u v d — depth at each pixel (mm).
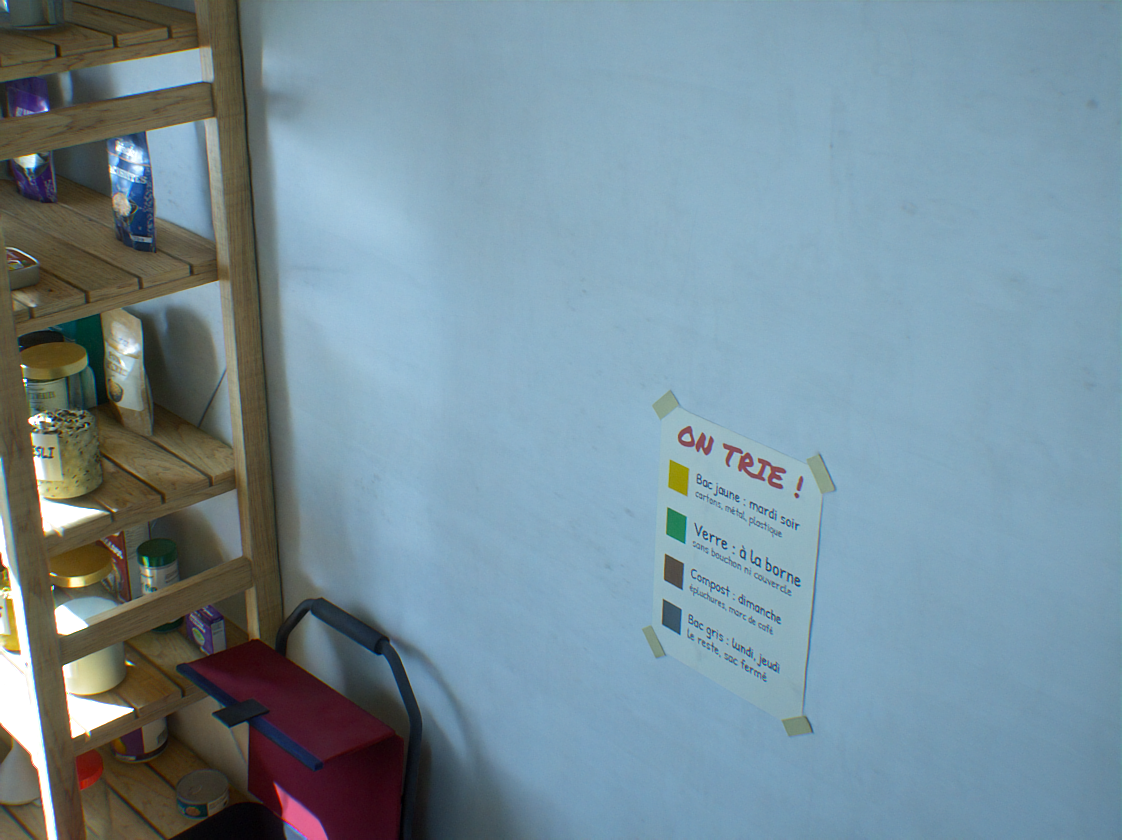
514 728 2045
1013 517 1380
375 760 2140
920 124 1346
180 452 2385
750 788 1731
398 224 1948
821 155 1434
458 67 1784
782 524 1590
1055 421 1323
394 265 1977
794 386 1531
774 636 1640
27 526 2093
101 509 2223
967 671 1462
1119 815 1378
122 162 2227
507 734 2061
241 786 2717
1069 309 1286
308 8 1972
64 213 2408
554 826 2035
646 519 1744
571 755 1966
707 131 1529
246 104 2137
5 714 2331
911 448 1444
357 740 2071
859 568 1529
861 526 1513
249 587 2380
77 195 2492
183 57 2229
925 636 1489
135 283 2137
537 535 1901
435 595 2103
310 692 2175
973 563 1425
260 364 2271
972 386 1376
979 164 1313
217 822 2362
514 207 1774
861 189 1410
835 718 1606
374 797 2157
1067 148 1250
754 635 1662
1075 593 1352
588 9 1607
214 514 2526
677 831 1847
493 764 2105
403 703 2238
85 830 2296
